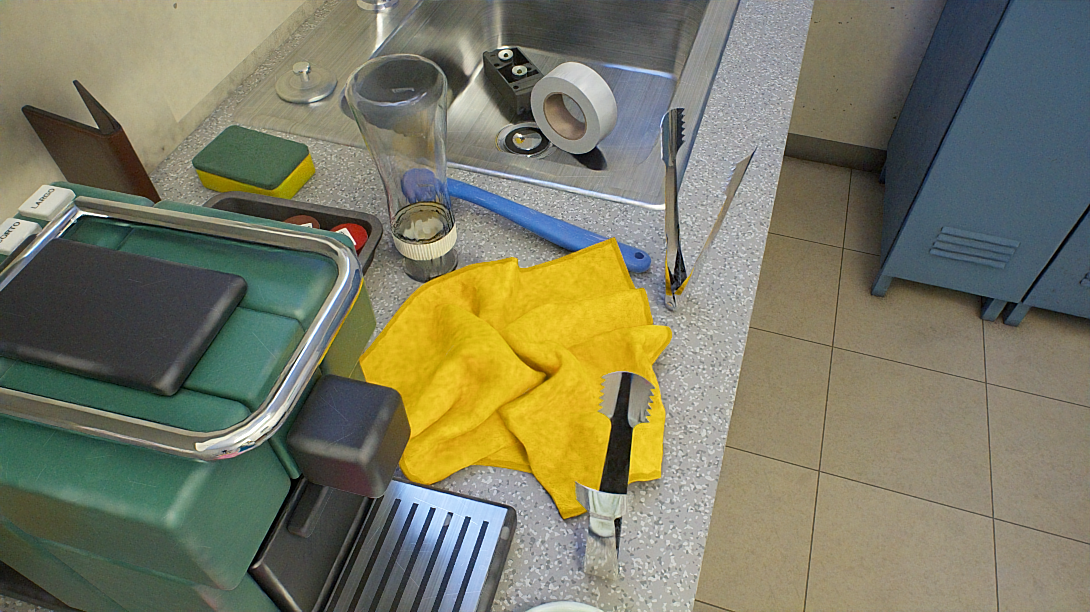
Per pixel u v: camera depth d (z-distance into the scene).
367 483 0.329
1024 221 1.519
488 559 0.466
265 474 0.315
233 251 0.344
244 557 0.311
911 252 1.662
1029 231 1.532
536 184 0.739
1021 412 1.615
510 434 0.548
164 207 0.363
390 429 0.331
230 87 0.842
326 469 0.328
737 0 0.961
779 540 1.436
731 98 0.831
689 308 0.638
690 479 0.537
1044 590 1.373
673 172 0.557
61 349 0.295
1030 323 1.770
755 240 0.690
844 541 1.434
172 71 0.755
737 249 0.682
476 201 0.677
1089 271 1.557
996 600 1.362
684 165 0.753
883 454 1.552
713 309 0.637
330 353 0.352
